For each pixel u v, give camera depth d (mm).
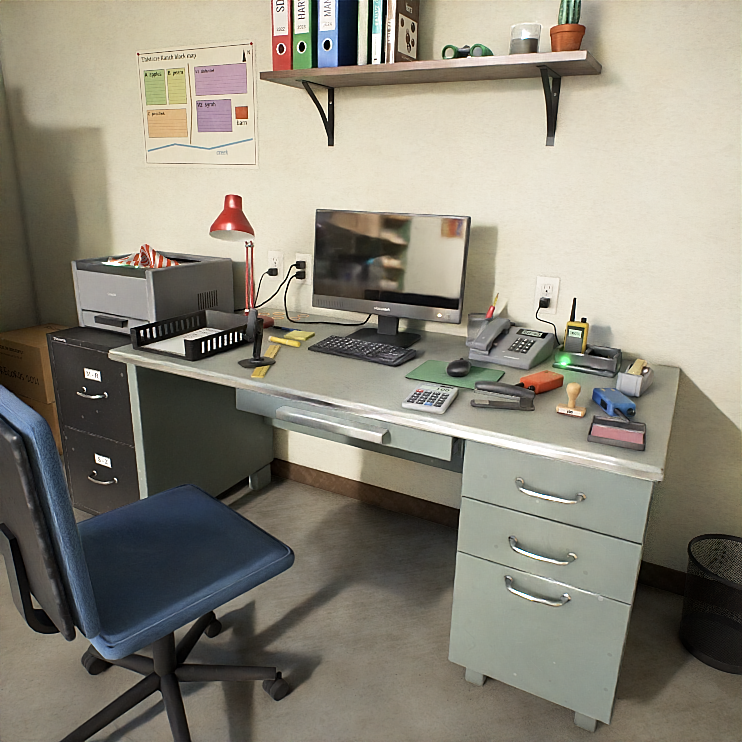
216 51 2262
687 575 1770
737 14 1522
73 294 3015
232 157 2350
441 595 1935
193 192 2490
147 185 2598
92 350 2079
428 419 1364
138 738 1422
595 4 1659
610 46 1668
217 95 2310
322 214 1986
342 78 1876
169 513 1482
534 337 1839
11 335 2826
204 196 2468
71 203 2852
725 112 1585
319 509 2415
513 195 1892
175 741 1323
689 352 1771
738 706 1550
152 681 1437
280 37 1878
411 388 1553
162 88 2424
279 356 1798
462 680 1609
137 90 2490
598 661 1332
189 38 2306
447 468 2150
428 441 1392
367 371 1680
